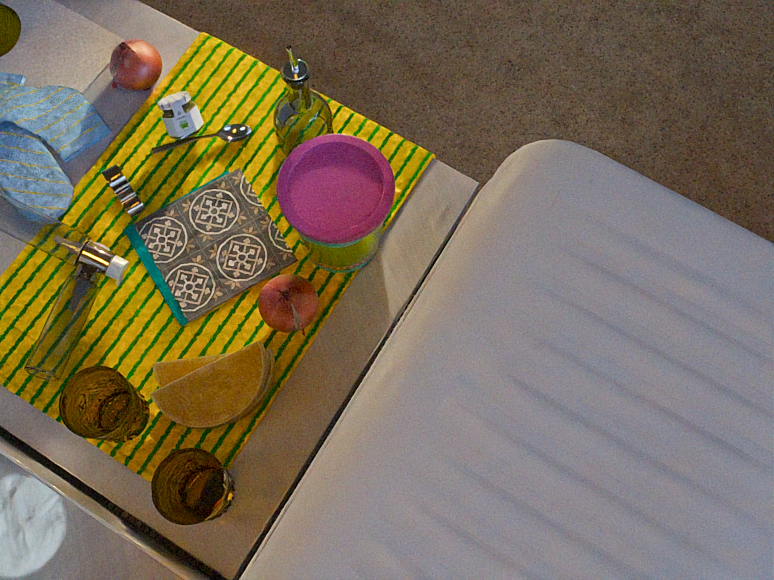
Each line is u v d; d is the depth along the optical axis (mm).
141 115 1036
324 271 965
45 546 854
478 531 585
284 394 917
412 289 964
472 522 588
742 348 634
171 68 1067
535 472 596
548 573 576
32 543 855
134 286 954
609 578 570
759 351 637
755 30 2193
